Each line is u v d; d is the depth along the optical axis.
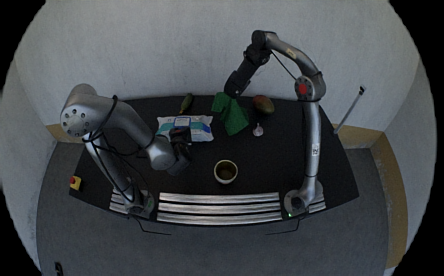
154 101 0.918
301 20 0.529
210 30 0.653
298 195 0.401
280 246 0.960
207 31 0.657
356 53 0.562
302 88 0.297
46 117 1.025
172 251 0.940
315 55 0.696
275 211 0.519
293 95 0.988
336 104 0.996
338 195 0.529
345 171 0.609
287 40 0.658
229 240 1.025
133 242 0.936
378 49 0.413
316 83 0.270
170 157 0.329
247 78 0.533
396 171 0.830
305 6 0.444
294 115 0.863
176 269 0.836
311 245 0.914
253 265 0.872
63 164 1.307
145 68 0.824
